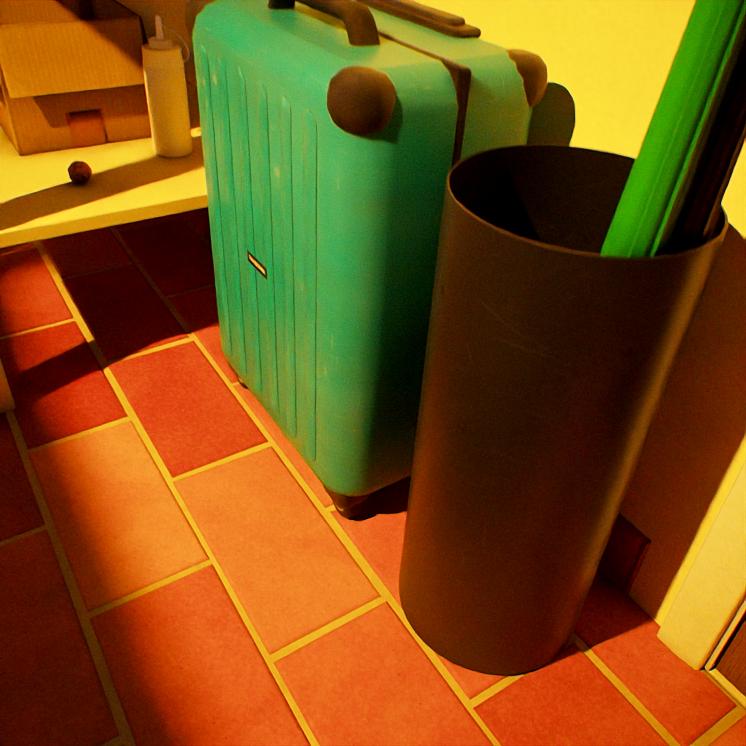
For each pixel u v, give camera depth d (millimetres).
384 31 680
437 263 555
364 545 854
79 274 1324
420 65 590
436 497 633
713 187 440
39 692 691
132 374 1092
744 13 361
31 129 1065
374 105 555
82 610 767
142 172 1053
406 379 757
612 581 823
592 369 492
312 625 764
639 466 746
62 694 690
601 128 662
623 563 799
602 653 755
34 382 1063
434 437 607
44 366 1095
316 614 775
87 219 933
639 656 755
